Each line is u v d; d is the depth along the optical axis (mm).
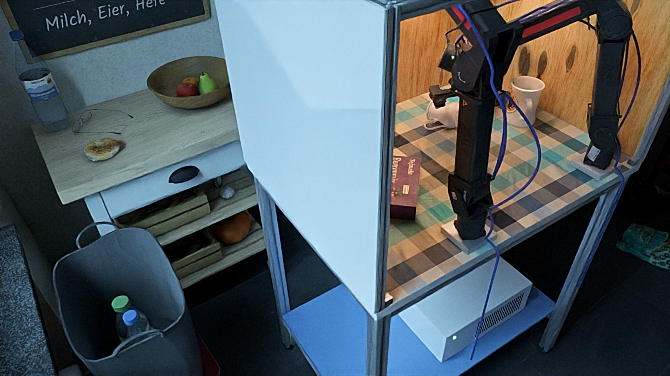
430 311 1571
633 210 2374
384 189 759
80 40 1613
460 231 1072
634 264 2173
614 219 2389
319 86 791
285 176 1098
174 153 1504
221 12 1059
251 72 1038
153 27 1724
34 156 1734
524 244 2281
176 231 1791
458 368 1570
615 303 2019
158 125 1610
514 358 1844
